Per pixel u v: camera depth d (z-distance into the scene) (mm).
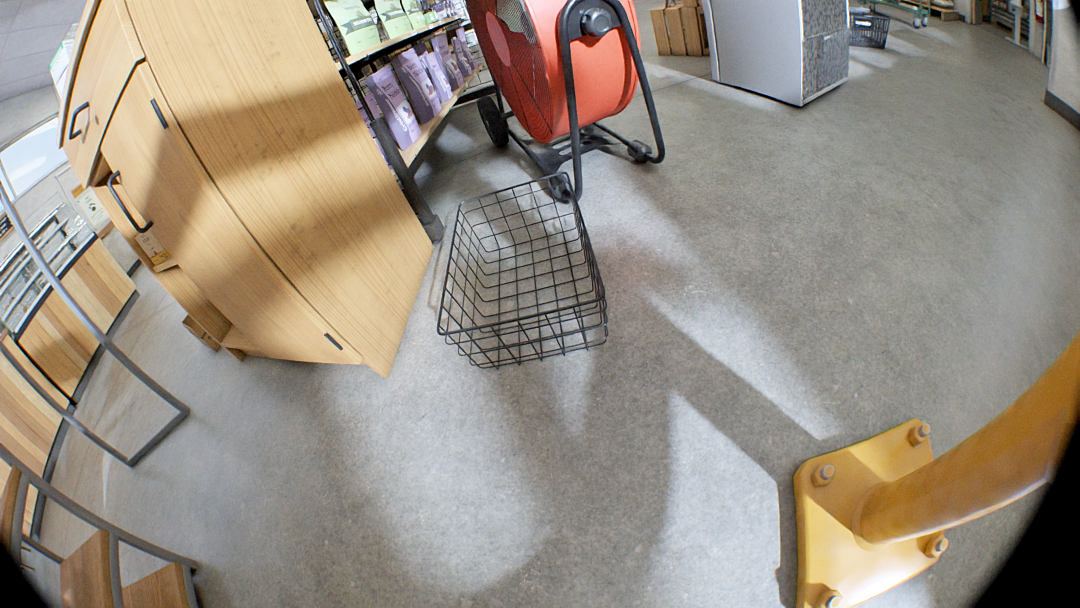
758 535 224
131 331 1428
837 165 628
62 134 288
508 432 472
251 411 632
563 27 570
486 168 1230
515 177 1104
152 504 377
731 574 199
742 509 262
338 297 555
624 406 447
